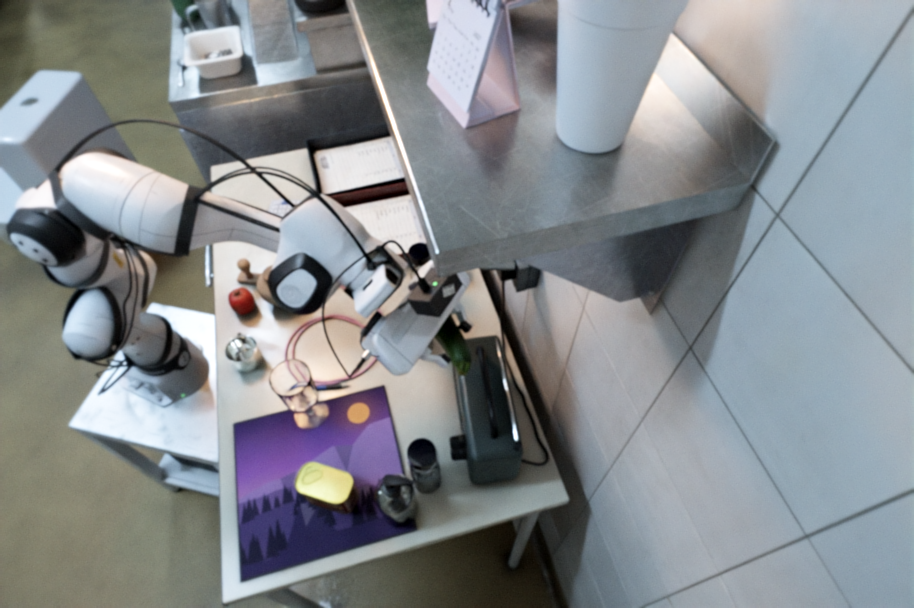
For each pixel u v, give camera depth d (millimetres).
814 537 460
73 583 1637
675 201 417
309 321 1256
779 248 422
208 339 1469
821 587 467
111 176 759
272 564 961
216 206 785
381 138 1631
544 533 1580
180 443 1301
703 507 633
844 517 422
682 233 529
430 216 410
